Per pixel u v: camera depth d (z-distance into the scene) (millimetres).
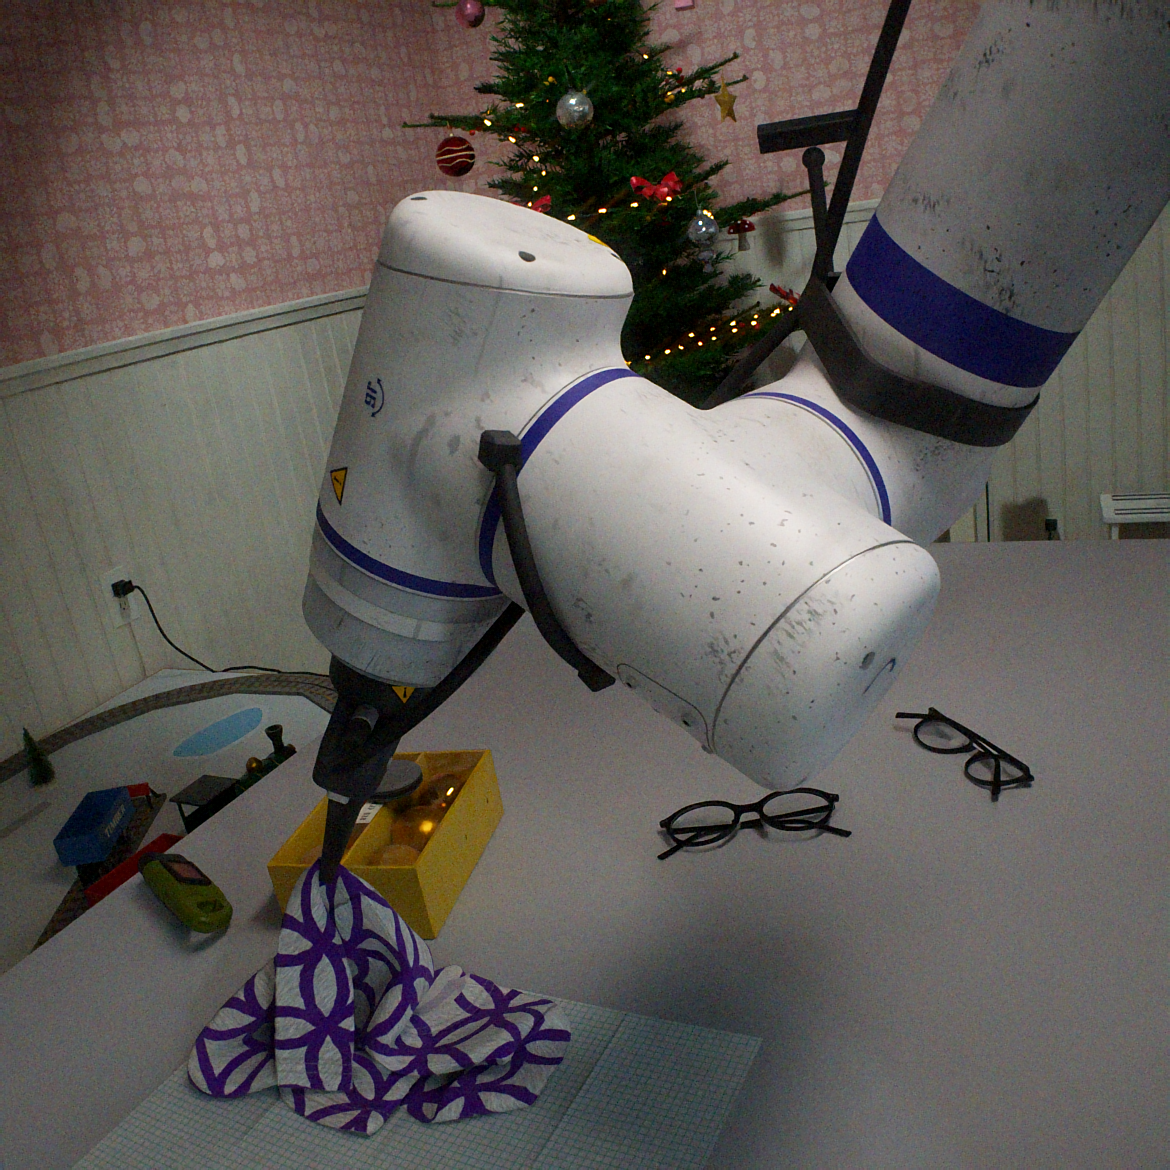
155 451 2160
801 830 766
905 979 610
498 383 373
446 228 362
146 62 2097
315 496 2613
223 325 2303
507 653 1245
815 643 313
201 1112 601
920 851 730
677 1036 602
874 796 810
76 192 1962
